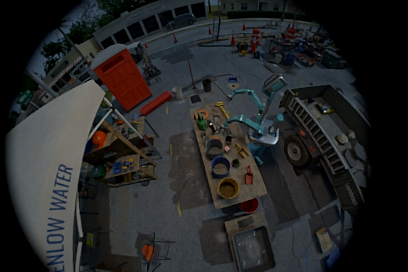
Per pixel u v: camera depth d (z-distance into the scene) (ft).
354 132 4.116
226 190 4.811
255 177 4.818
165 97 12.046
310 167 4.909
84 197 8.535
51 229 1.192
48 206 1.328
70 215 1.694
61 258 1.127
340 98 4.750
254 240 4.409
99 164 7.538
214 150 5.831
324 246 3.642
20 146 1.546
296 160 6.073
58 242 1.205
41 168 1.510
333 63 9.316
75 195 1.971
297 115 5.648
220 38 23.637
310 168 4.953
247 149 5.500
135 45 20.535
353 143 4.210
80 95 2.689
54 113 2.212
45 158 1.627
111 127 4.917
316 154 4.561
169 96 12.384
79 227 1.847
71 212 1.740
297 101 5.233
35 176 1.405
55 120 2.132
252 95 4.812
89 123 2.947
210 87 11.549
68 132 2.173
